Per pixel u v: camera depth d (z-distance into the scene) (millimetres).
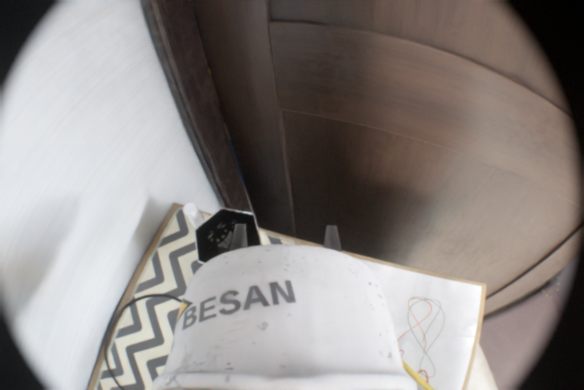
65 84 181
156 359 278
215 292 78
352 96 350
